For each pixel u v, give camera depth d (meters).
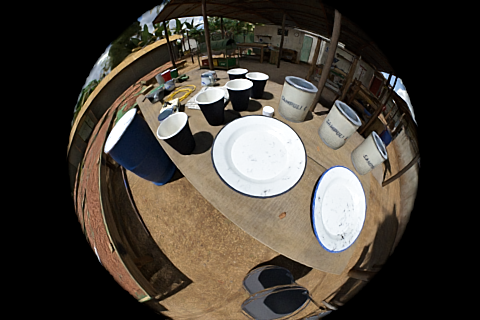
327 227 0.163
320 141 0.277
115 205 0.630
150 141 0.670
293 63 3.819
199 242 0.736
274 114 0.327
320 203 0.178
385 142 0.876
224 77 2.267
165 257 0.595
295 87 0.217
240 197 0.211
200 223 0.827
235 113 0.330
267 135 0.280
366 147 0.177
